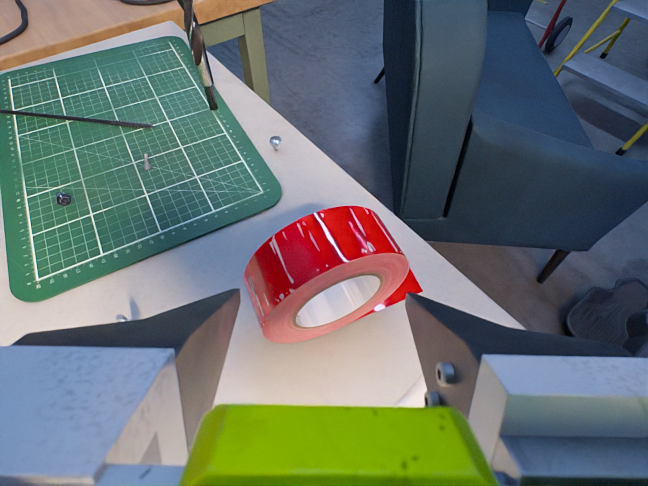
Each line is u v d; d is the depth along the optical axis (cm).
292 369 25.3
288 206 33.7
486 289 129.6
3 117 39.3
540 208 96.2
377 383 24.9
